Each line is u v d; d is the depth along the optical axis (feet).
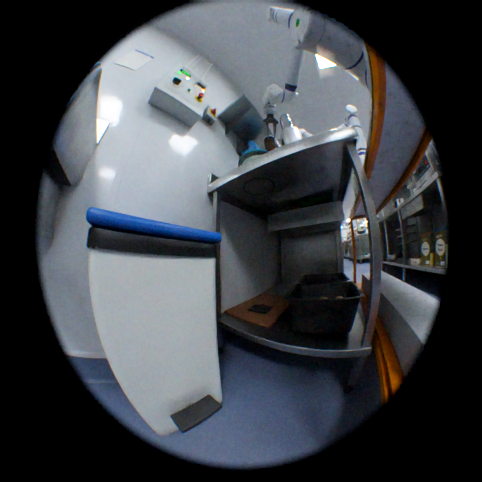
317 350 0.860
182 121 1.811
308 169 1.764
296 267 4.550
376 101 0.218
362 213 2.489
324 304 1.105
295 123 5.699
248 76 3.313
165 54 1.006
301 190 2.466
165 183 1.613
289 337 1.226
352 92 2.420
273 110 2.310
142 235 0.581
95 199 0.735
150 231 0.617
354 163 0.867
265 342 1.252
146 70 0.843
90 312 0.496
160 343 0.535
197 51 1.859
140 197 1.285
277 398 0.761
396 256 2.897
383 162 0.708
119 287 0.421
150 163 1.389
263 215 4.204
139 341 0.427
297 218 3.095
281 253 4.844
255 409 0.640
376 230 0.710
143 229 0.578
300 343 1.057
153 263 0.624
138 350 0.397
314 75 2.600
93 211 0.315
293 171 1.868
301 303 1.280
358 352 0.559
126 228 0.495
